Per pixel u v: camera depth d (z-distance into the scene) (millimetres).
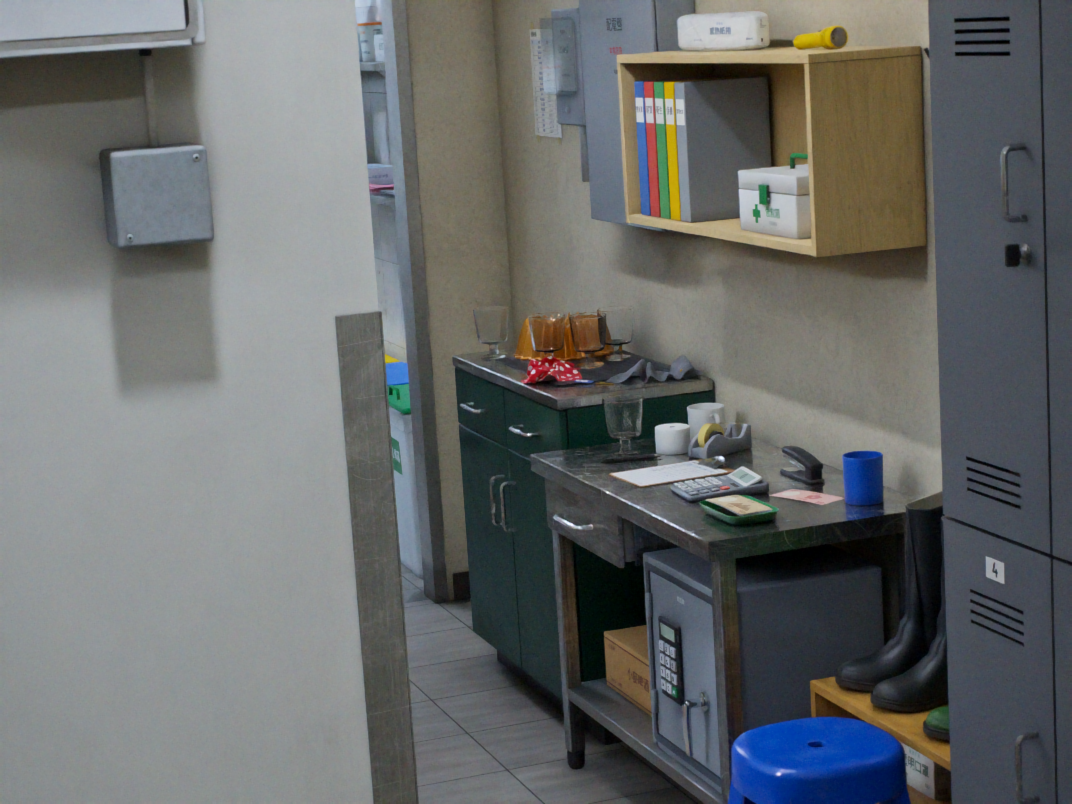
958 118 3161
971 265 3176
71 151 1791
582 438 5079
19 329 1797
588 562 5131
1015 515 3144
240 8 1821
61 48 1682
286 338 1877
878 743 3743
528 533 5369
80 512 1837
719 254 5065
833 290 4547
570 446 5072
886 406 4390
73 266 1805
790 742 3785
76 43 1685
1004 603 3394
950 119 3182
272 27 1833
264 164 1848
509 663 5858
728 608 4130
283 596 1910
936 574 4058
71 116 1786
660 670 4529
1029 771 3192
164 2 1702
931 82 3220
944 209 3229
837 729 3832
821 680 4135
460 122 6387
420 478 6564
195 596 1882
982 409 3195
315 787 1947
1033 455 3079
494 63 6396
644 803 4825
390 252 7707
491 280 6492
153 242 1765
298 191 1861
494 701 5607
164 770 1896
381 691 1952
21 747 1849
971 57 3108
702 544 4091
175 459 1859
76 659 1855
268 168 1849
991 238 3115
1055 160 2939
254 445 1881
